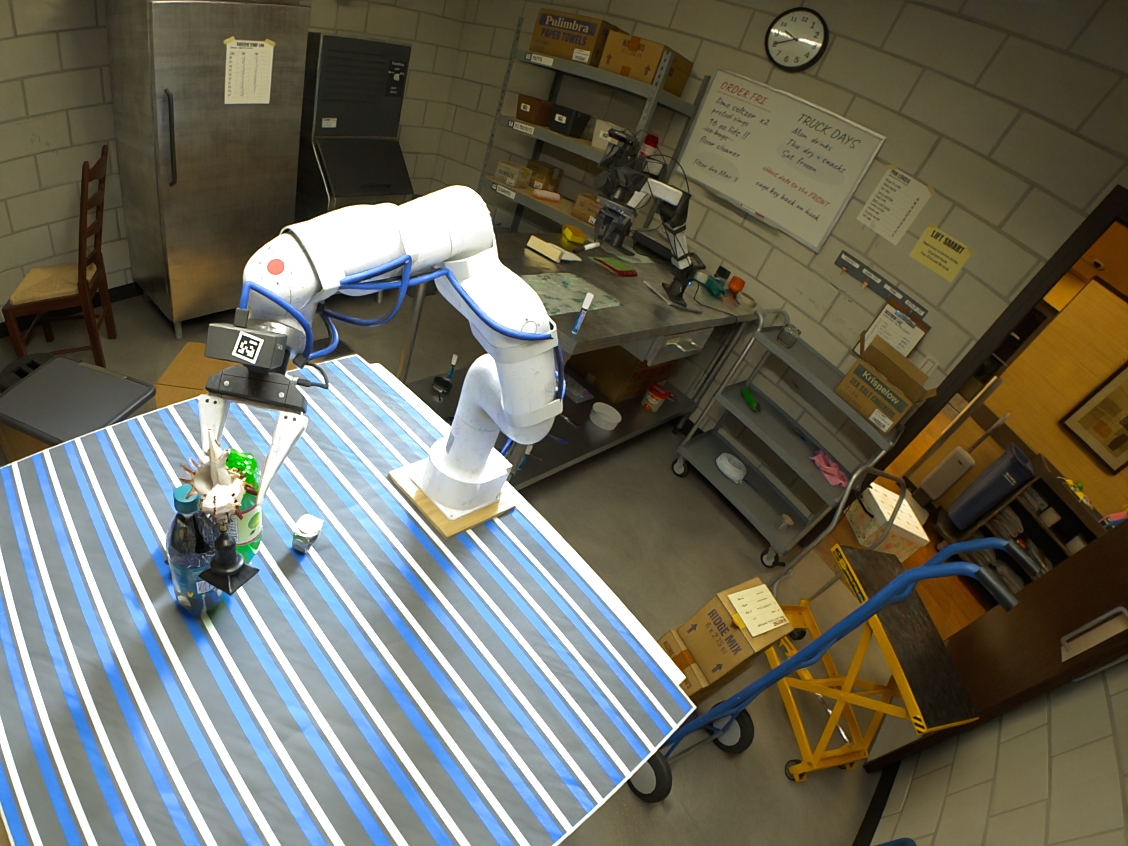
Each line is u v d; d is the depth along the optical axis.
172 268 2.174
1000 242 0.956
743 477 2.274
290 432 0.546
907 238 1.246
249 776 0.649
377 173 2.290
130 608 0.763
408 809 0.647
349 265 0.453
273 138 1.889
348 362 1.184
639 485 2.362
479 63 2.404
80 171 2.094
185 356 2.348
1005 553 2.359
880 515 2.298
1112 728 0.648
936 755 1.332
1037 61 0.592
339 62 1.799
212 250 2.212
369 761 0.678
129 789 0.618
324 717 0.705
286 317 0.501
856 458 1.882
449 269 0.535
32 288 1.997
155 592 0.783
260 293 0.438
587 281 1.576
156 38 1.297
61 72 1.631
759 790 1.535
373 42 1.769
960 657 1.472
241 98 1.663
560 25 1.642
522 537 0.930
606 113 2.042
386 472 0.982
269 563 0.836
